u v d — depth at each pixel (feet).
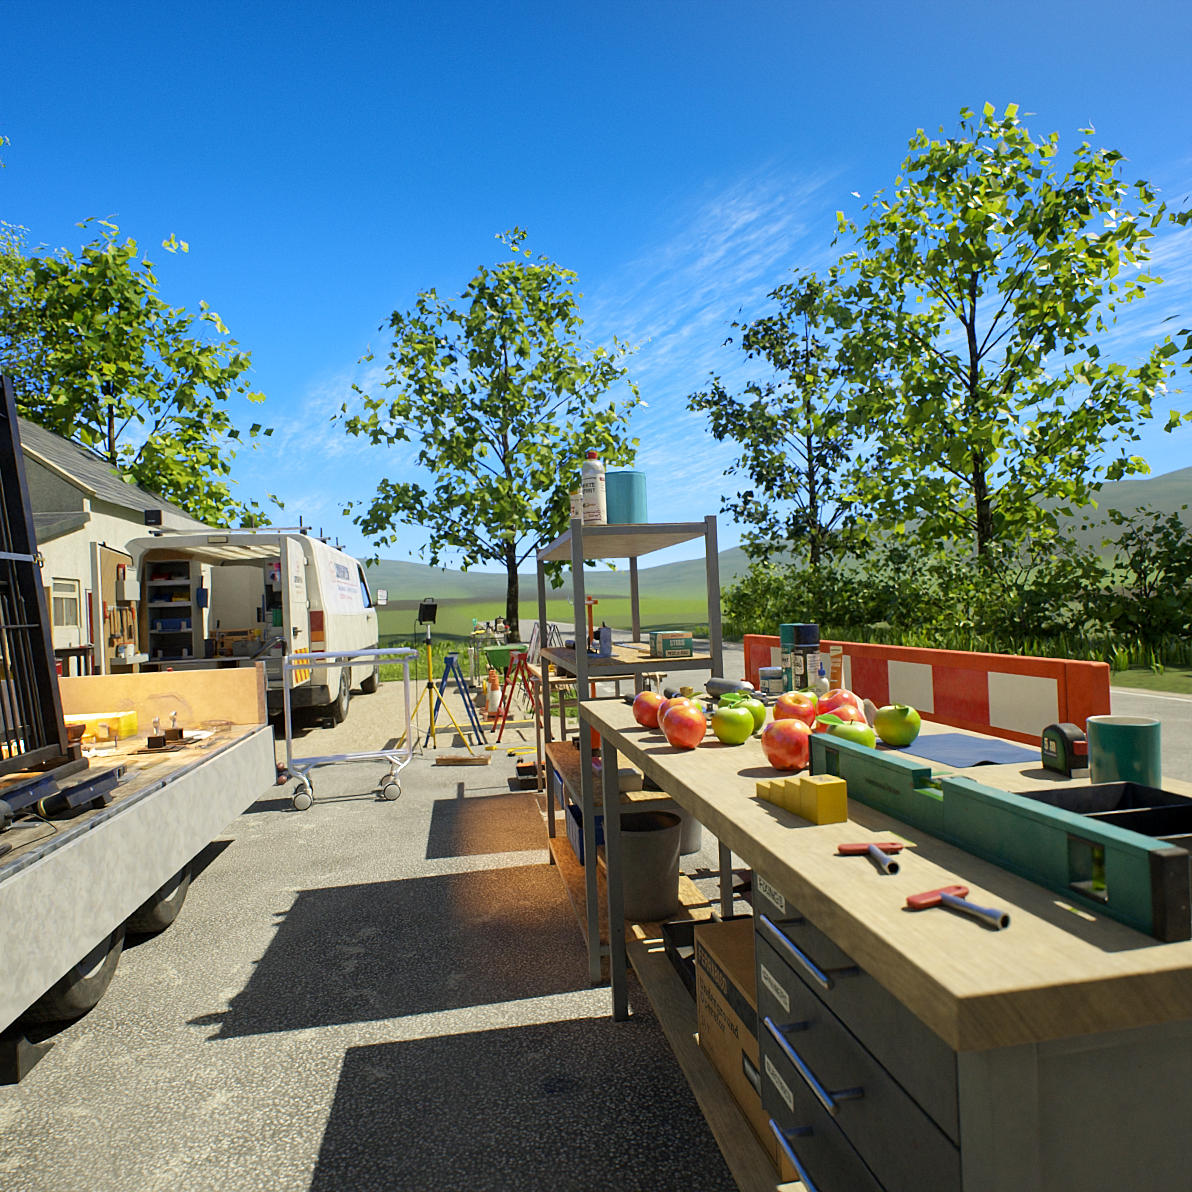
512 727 25.310
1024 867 2.430
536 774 17.984
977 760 4.118
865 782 3.356
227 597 30.574
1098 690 5.014
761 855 2.896
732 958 5.045
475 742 22.926
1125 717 3.443
